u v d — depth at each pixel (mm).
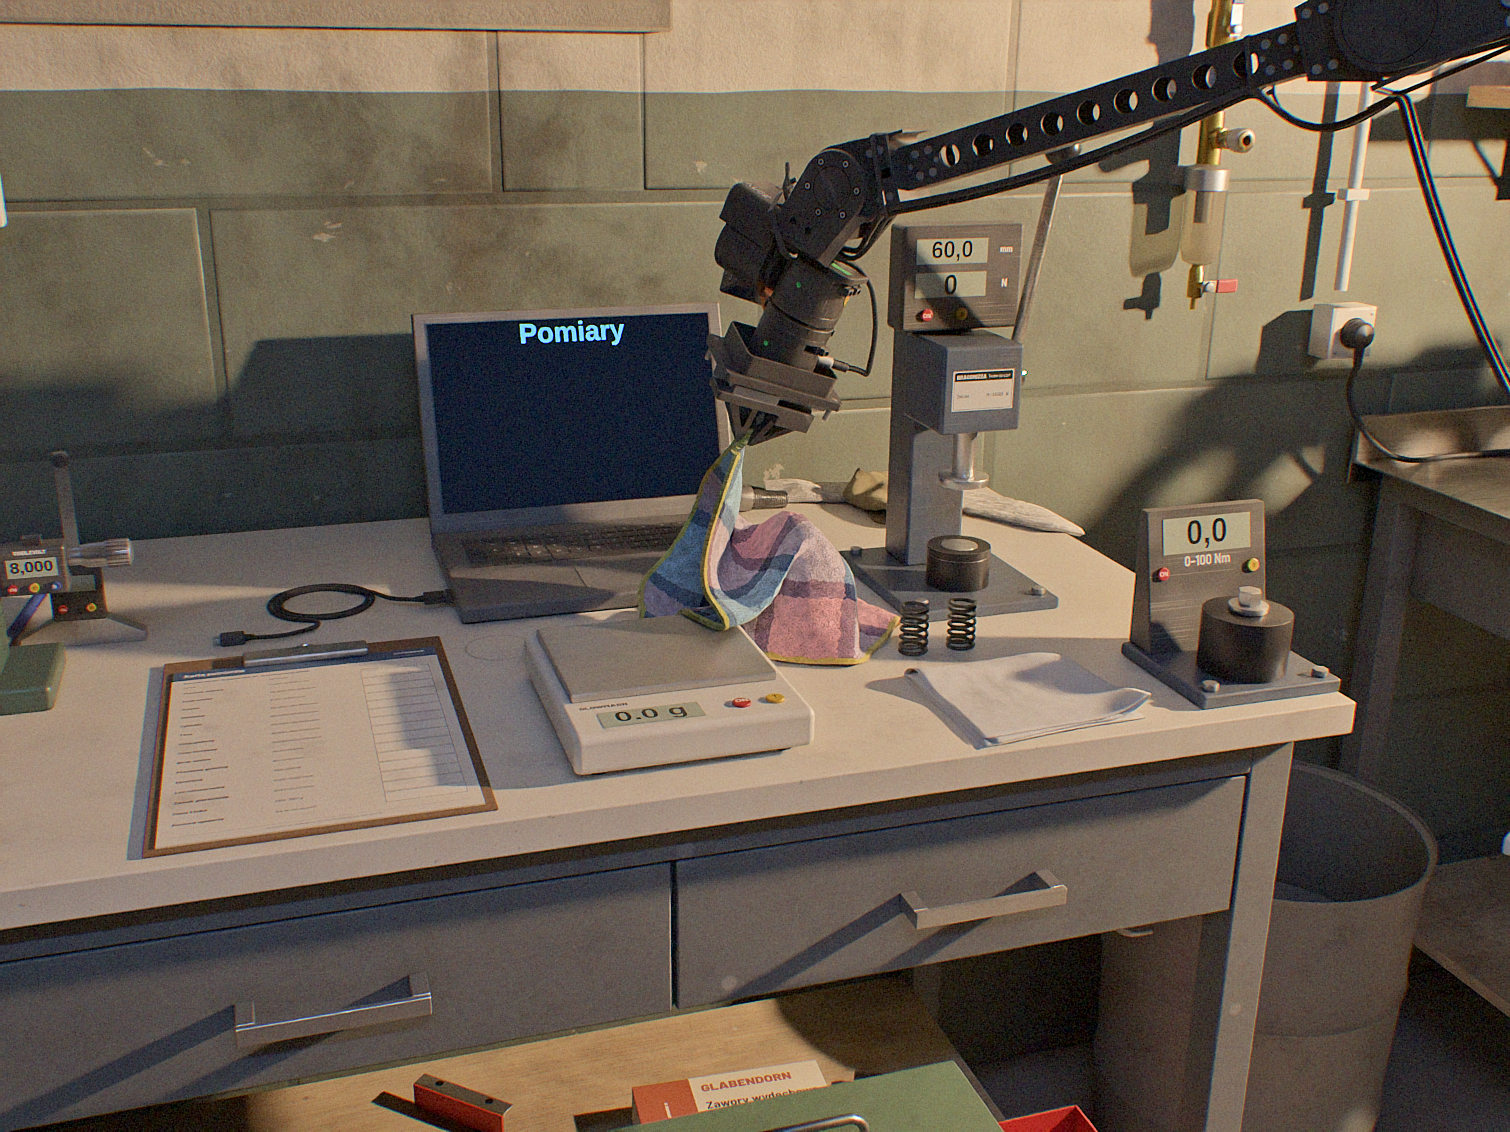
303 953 1029
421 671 1239
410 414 1648
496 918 1066
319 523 1654
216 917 1000
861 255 1152
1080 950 2184
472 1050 1921
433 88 1553
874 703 1199
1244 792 1249
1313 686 1219
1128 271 1867
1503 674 2276
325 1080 1804
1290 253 1931
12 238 1475
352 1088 1790
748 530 1364
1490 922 2125
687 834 1092
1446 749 2286
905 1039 1890
